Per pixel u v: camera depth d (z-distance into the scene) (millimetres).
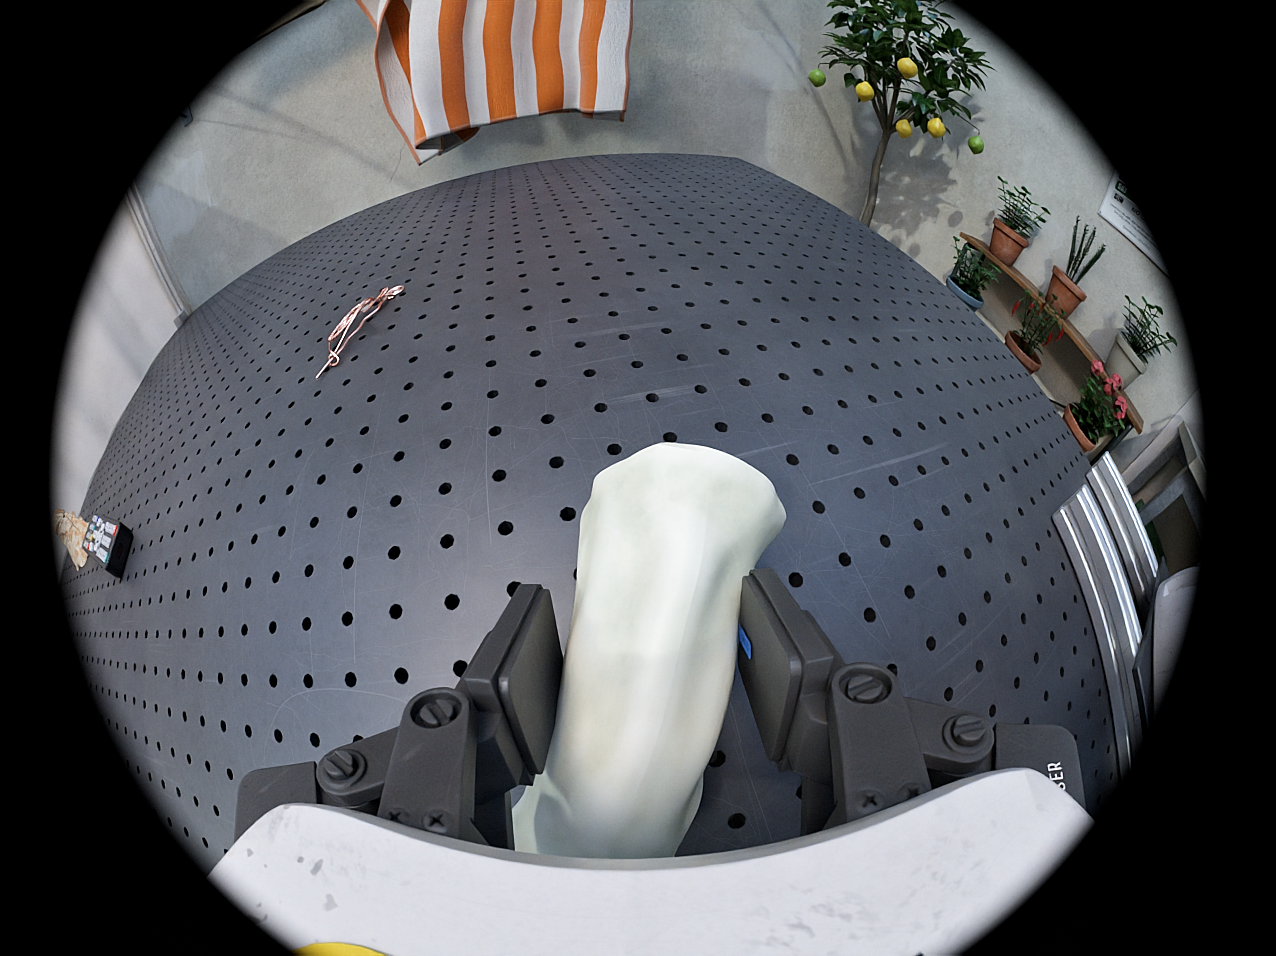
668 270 260
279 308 282
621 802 62
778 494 157
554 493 156
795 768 54
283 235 780
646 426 175
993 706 96
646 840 60
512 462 164
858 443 173
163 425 196
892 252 344
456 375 196
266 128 417
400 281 270
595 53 442
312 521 147
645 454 98
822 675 55
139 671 72
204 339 289
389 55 319
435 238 323
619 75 496
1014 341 706
